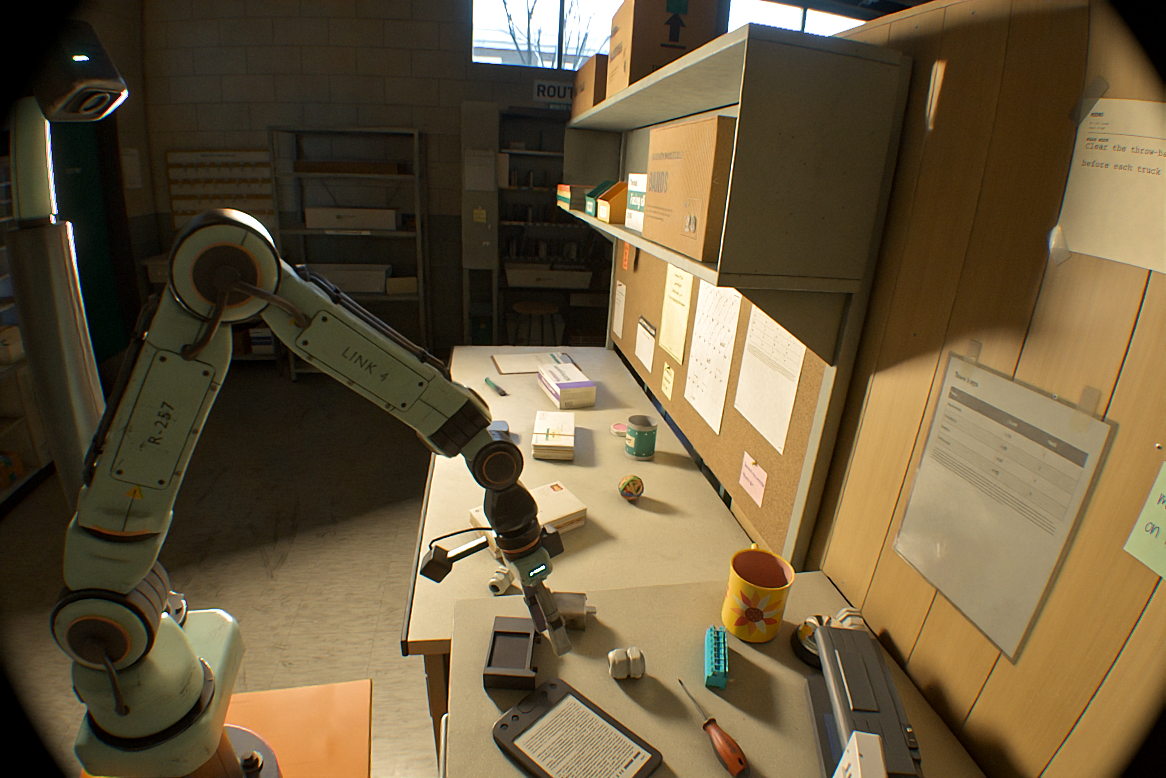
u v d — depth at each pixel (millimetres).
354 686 683
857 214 734
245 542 2343
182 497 2606
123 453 344
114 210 3496
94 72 325
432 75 3996
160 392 344
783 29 631
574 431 1631
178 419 356
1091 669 464
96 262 3418
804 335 820
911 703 670
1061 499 513
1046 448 531
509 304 4723
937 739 618
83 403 411
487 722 625
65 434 406
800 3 4281
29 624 1713
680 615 810
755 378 1110
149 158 3810
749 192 699
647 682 695
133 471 351
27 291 362
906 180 726
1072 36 463
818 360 899
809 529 946
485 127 3521
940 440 679
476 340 4070
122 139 3440
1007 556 575
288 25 3684
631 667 688
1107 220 456
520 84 4127
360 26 3780
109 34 3075
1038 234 535
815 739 616
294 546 2353
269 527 2459
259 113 3866
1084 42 450
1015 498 568
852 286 773
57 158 2906
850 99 675
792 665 730
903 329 745
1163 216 400
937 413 684
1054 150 507
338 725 628
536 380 2013
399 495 2793
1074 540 497
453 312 4680
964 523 638
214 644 501
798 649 742
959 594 641
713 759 596
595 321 4912
